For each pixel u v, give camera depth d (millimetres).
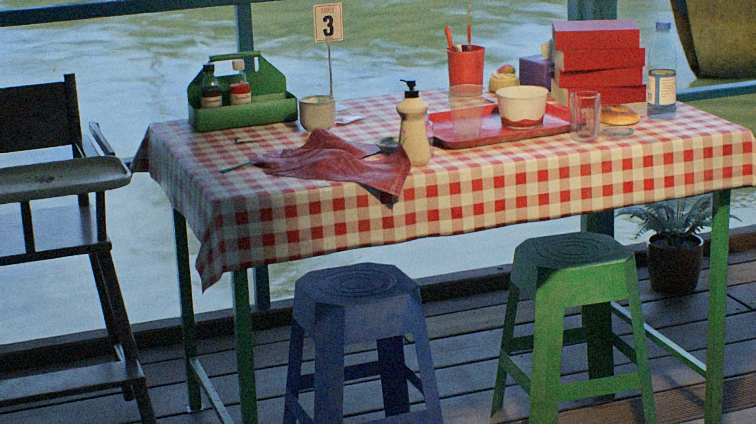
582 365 3718
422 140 2875
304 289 3054
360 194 2795
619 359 3746
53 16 3622
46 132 3237
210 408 3562
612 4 4047
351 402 3555
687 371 3652
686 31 9294
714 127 3098
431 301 4209
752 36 9000
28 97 3208
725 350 3771
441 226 2866
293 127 3243
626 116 3138
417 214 2847
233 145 3108
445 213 2862
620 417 3413
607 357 3482
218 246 2702
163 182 3204
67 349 3869
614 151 2966
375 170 2850
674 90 3129
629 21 3363
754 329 3904
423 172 2841
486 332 3961
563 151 2954
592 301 3136
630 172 2987
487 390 3606
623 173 2982
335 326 2966
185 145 3125
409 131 2867
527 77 3516
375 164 2904
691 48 9304
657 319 4004
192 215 2890
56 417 3537
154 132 3273
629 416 3420
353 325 2965
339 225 2795
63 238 3065
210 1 3749
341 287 3057
